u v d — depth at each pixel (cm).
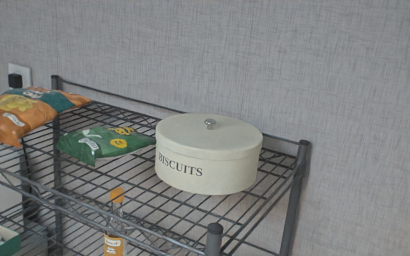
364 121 81.5
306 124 87.1
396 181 81.6
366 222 86.5
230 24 89.3
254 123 92.6
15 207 113.2
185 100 99.4
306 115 86.6
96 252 128.5
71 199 64.7
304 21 82.0
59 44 113.6
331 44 80.7
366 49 78.0
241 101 92.7
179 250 101.8
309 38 82.3
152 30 98.7
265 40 86.6
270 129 91.2
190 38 94.6
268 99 89.6
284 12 83.3
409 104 77.0
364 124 81.7
